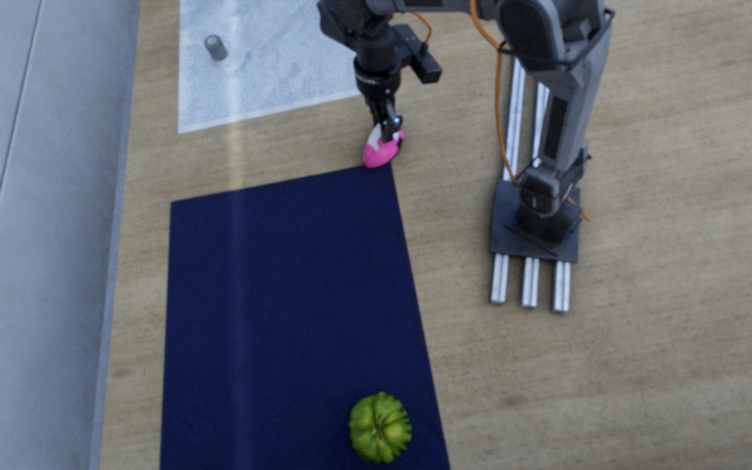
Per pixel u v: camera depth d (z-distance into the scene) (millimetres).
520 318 746
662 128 853
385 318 772
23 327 1147
